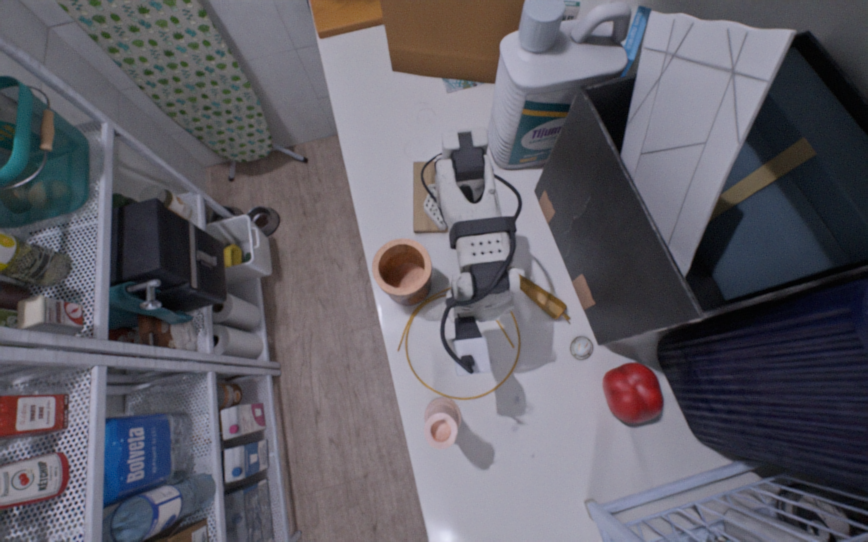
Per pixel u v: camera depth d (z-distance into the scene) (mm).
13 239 660
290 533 1290
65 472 624
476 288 336
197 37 1115
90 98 1188
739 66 311
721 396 438
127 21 1031
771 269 484
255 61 1373
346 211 1702
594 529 486
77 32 1132
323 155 1809
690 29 346
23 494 561
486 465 515
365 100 736
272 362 1410
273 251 1649
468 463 517
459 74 730
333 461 1360
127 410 997
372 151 695
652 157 441
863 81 431
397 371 561
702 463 506
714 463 505
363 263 1614
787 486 454
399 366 564
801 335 324
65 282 750
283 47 1352
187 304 1027
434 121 713
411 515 1294
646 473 504
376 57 773
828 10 445
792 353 334
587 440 521
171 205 1099
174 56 1146
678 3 643
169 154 1542
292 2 1217
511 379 551
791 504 433
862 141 401
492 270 335
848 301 291
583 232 511
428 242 630
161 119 1495
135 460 776
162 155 1490
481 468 514
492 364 560
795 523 426
